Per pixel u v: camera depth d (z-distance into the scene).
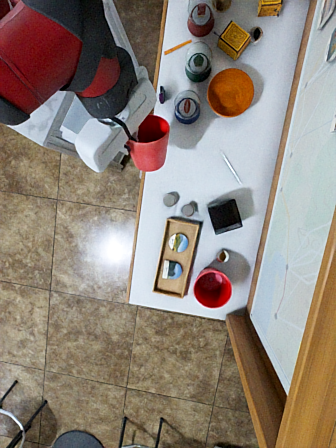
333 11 0.522
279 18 0.694
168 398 1.857
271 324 0.578
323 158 0.461
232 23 0.673
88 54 0.330
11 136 1.690
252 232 0.783
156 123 0.620
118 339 1.827
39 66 0.306
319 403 0.325
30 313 1.867
